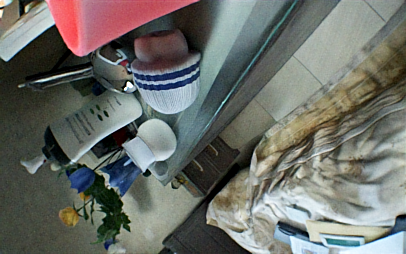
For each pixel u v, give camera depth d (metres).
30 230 0.893
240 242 1.023
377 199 0.287
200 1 0.111
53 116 1.421
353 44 0.489
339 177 0.444
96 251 1.053
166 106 0.141
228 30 0.113
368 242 0.388
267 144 1.137
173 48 0.111
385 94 0.416
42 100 1.438
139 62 0.124
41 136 1.287
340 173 0.449
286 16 0.078
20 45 0.070
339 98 0.656
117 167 1.457
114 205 0.617
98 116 0.281
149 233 1.275
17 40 0.067
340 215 0.380
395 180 0.254
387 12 0.327
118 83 0.203
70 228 1.058
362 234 0.390
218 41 0.126
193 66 0.125
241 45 0.115
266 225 0.893
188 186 1.379
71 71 0.314
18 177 1.033
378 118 0.383
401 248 0.210
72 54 1.842
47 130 0.230
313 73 0.692
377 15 0.360
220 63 0.139
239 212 0.892
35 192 1.056
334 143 0.560
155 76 0.118
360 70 0.520
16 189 0.981
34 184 1.081
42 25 0.076
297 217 0.642
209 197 1.408
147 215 1.351
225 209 0.987
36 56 1.553
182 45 0.111
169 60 0.116
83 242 1.047
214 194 1.434
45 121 1.364
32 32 0.073
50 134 0.228
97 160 0.818
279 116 0.992
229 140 1.537
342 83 0.607
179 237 1.201
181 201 1.511
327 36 0.549
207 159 1.386
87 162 1.372
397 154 0.269
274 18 0.087
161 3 0.055
